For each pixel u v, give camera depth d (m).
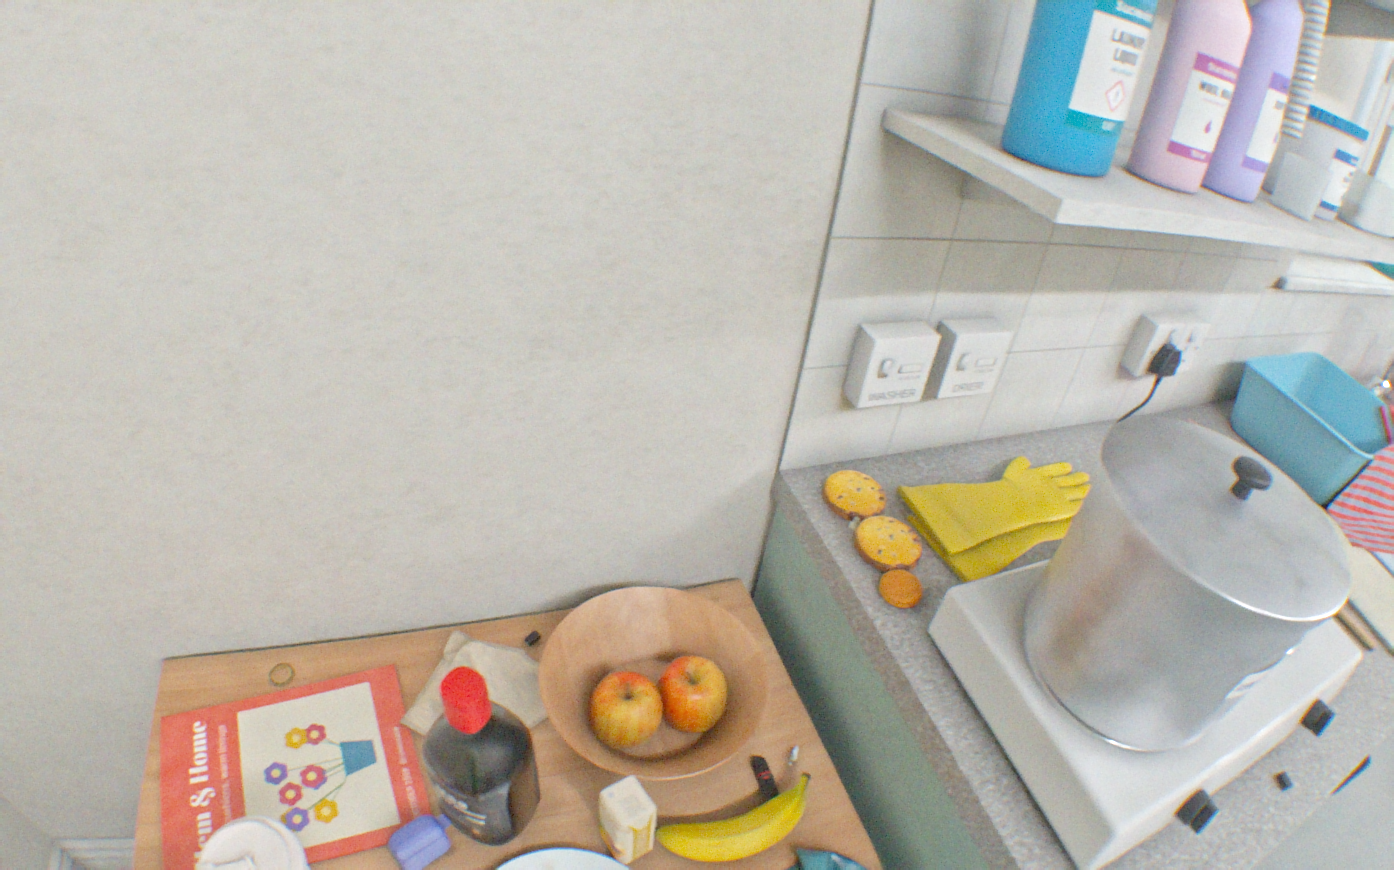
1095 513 0.470
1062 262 0.775
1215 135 0.501
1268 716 0.493
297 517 0.678
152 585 0.668
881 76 0.573
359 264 0.549
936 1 0.540
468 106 0.501
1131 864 0.462
